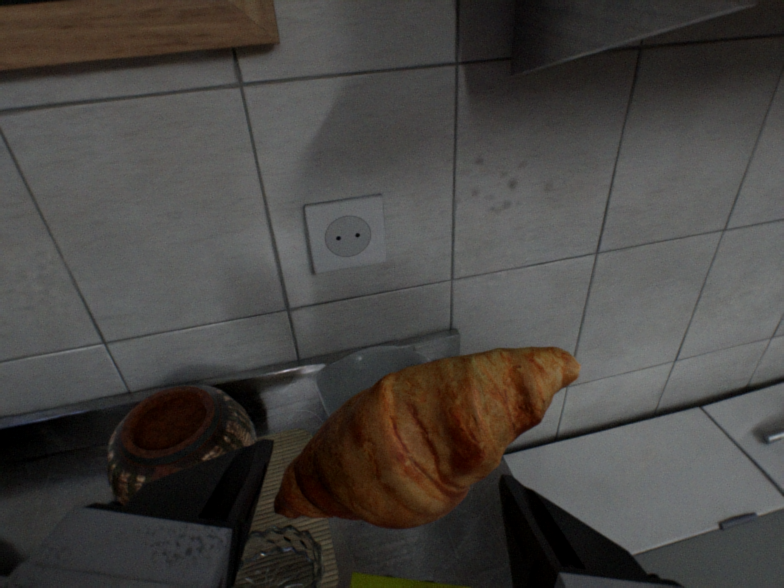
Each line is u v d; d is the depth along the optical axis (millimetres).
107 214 473
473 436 161
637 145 580
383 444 164
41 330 521
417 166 526
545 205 595
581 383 811
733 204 675
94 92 415
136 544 122
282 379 613
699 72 547
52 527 513
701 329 809
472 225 584
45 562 112
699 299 767
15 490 550
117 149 444
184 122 446
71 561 114
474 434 162
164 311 545
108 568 114
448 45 466
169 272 522
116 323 539
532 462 802
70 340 536
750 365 910
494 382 165
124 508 136
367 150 503
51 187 447
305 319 599
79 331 533
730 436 826
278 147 479
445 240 587
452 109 501
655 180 615
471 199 565
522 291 663
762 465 777
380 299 611
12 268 478
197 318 561
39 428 563
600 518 720
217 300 554
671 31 513
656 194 628
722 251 719
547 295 678
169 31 383
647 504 734
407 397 169
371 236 548
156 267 515
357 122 484
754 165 643
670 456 799
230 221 508
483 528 496
